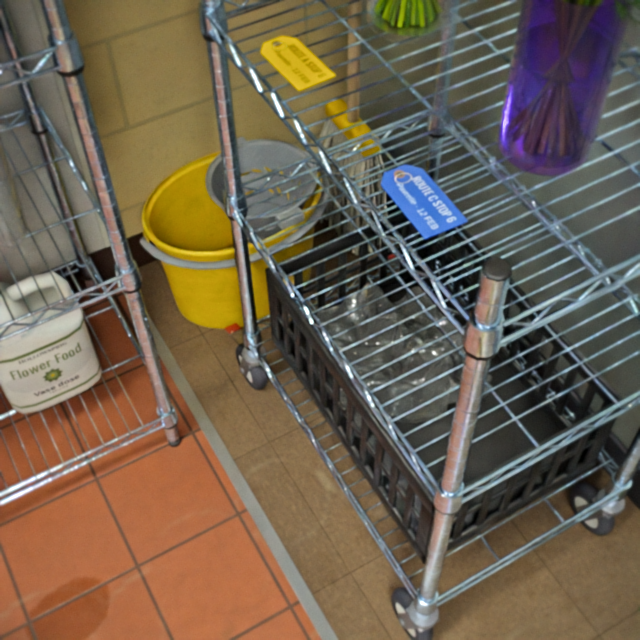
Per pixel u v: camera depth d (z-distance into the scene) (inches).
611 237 56.01
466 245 61.44
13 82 40.57
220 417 70.67
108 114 67.31
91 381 66.37
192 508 65.94
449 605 61.33
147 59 65.69
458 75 63.82
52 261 74.54
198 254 67.15
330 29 72.56
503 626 60.41
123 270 52.81
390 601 61.54
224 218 78.89
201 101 70.95
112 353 74.56
